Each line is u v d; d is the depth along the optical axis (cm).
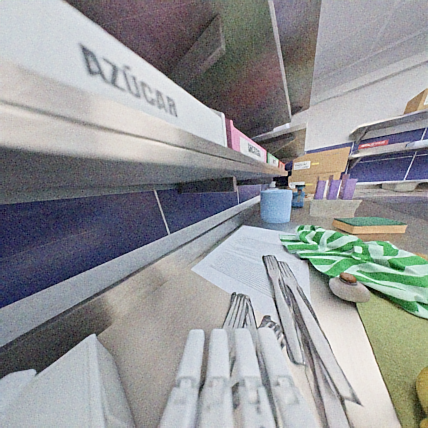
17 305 14.5
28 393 8.7
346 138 133.4
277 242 36.6
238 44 16.9
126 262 23.6
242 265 27.8
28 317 15.2
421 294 16.9
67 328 14.0
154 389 11.6
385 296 18.2
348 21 82.7
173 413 5.5
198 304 19.6
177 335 15.7
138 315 18.6
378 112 115.6
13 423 7.6
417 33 93.0
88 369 9.7
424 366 11.5
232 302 18.8
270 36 16.3
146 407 10.7
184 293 21.8
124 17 13.4
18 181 6.5
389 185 113.1
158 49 16.7
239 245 36.6
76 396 8.4
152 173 7.8
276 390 6.2
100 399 8.2
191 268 28.3
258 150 18.4
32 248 14.9
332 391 10.0
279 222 51.6
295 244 30.5
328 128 138.8
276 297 18.7
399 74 103.0
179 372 7.1
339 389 9.9
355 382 11.1
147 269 21.1
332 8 75.6
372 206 65.9
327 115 135.7
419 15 82.7
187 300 20.4
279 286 20.8
